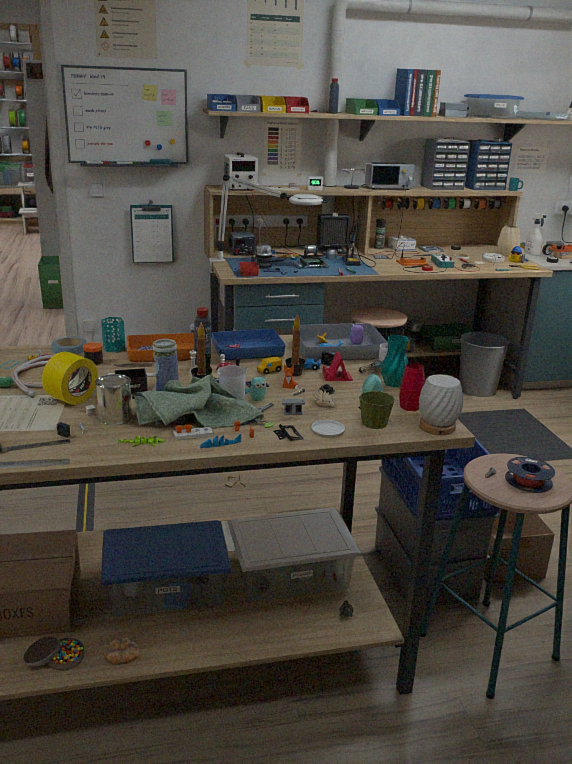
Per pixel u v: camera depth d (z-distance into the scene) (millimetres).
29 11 7670
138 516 3021
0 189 7899
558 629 2315
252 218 4110
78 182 3878
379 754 2012
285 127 4002
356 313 3964
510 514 2998
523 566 2704
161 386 1884
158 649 2043
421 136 4193
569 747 2056
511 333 4397
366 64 3970
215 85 3841
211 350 2312
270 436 1788
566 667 2336
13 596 2010
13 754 1968
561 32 4138
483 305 4634
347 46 3912
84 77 3681
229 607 2213
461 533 2484
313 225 4236
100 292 4133
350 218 4269
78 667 1972
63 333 5002
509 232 4128
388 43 3952
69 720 2076
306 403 1973
